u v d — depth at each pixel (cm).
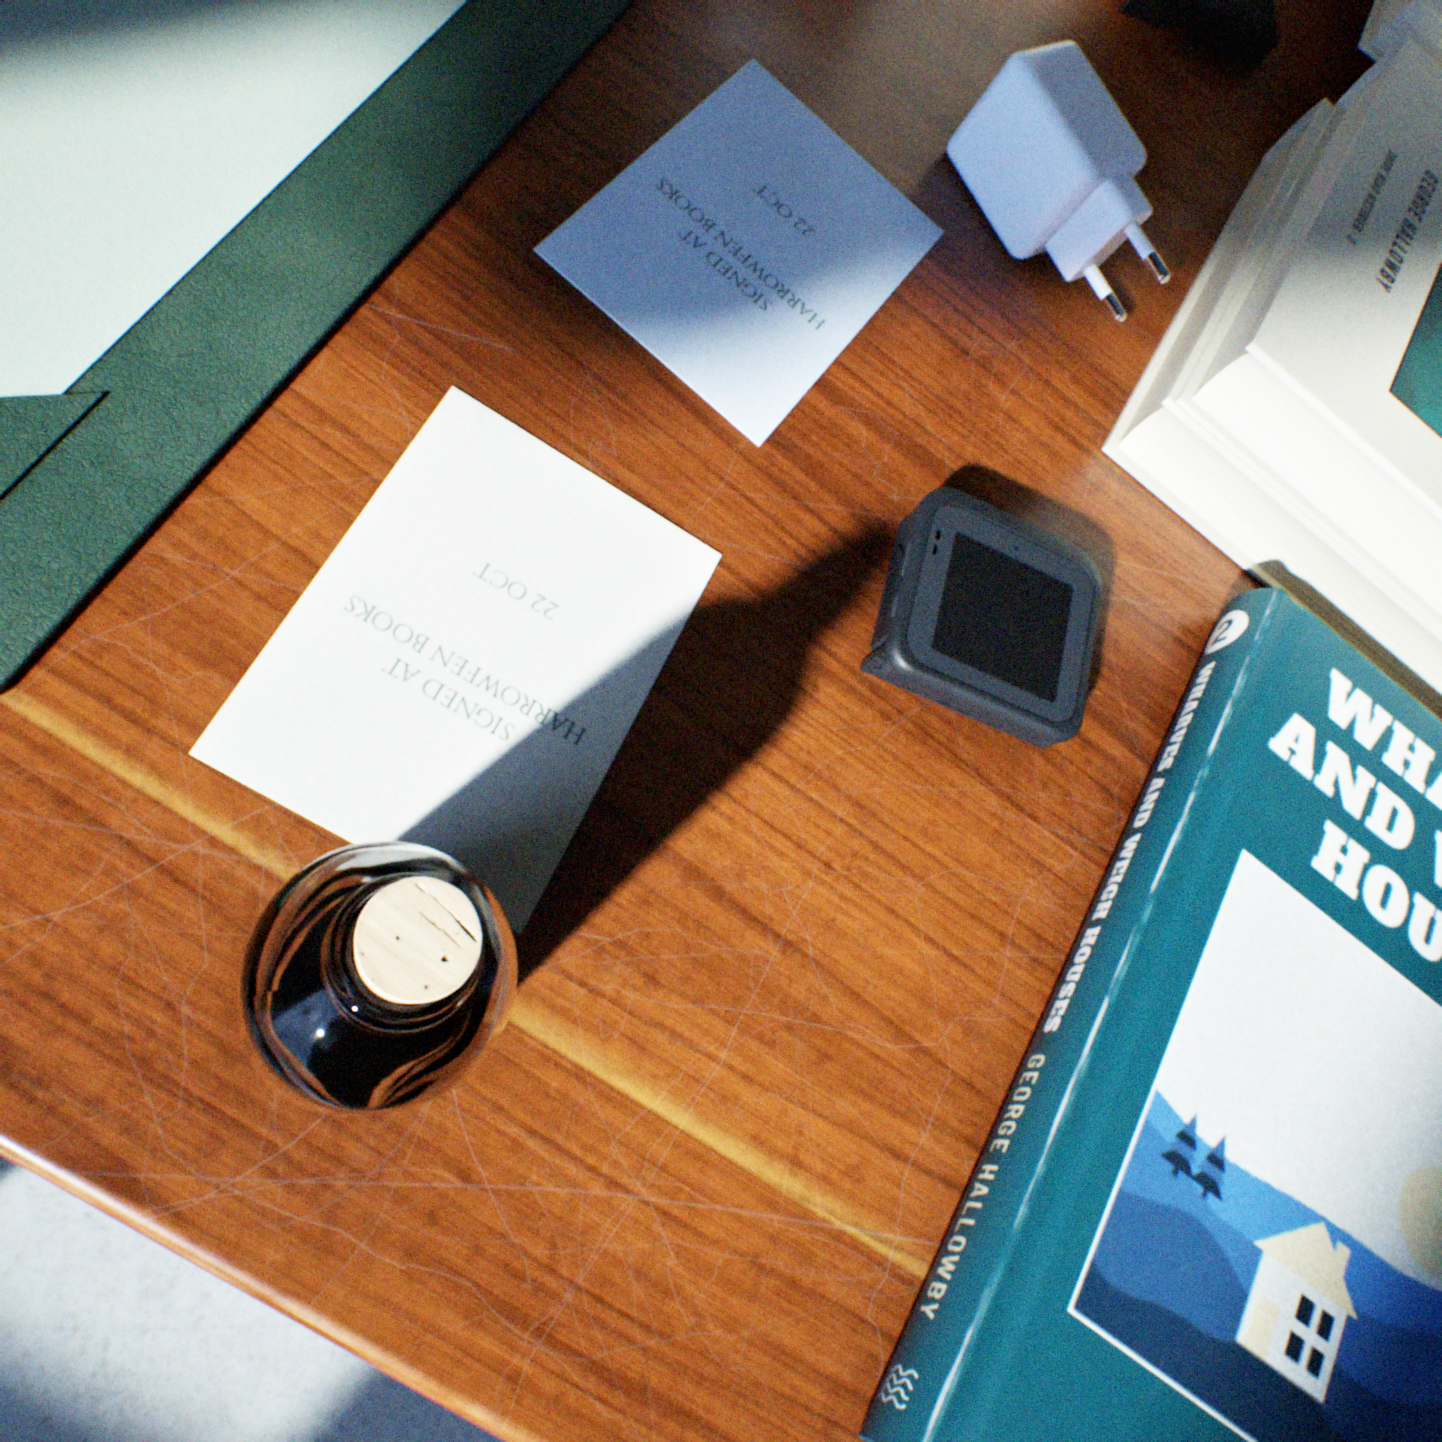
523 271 30.2
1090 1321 24.6
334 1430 85.0
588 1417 22.9
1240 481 34.7
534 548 27.9
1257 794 30.6
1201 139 42.1
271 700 24.7
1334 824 31.3
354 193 28.7
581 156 31.9
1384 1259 27.7
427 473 27.5
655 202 32.3
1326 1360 26.4
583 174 31.8
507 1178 23.6
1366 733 32.7
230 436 25.9
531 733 26.5
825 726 29.4
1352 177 34.4
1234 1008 28.3
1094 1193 25.5
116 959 22.3
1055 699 30.0
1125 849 30.2
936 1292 24.8
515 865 25.5
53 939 22.0
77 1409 80.1
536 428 28.9
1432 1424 26.9
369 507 26.7
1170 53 42.9
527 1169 23.8
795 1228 25.4
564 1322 23.2
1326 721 32.3
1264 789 30.7
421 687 25.9
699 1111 25.4
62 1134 21.2
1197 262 39.9
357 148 29.1
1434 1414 26.9
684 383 30.9
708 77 34.4
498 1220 23.4
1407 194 35.2
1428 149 36.4
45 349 24.9
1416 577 33.8
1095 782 31.9
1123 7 42.3
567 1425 22.7
